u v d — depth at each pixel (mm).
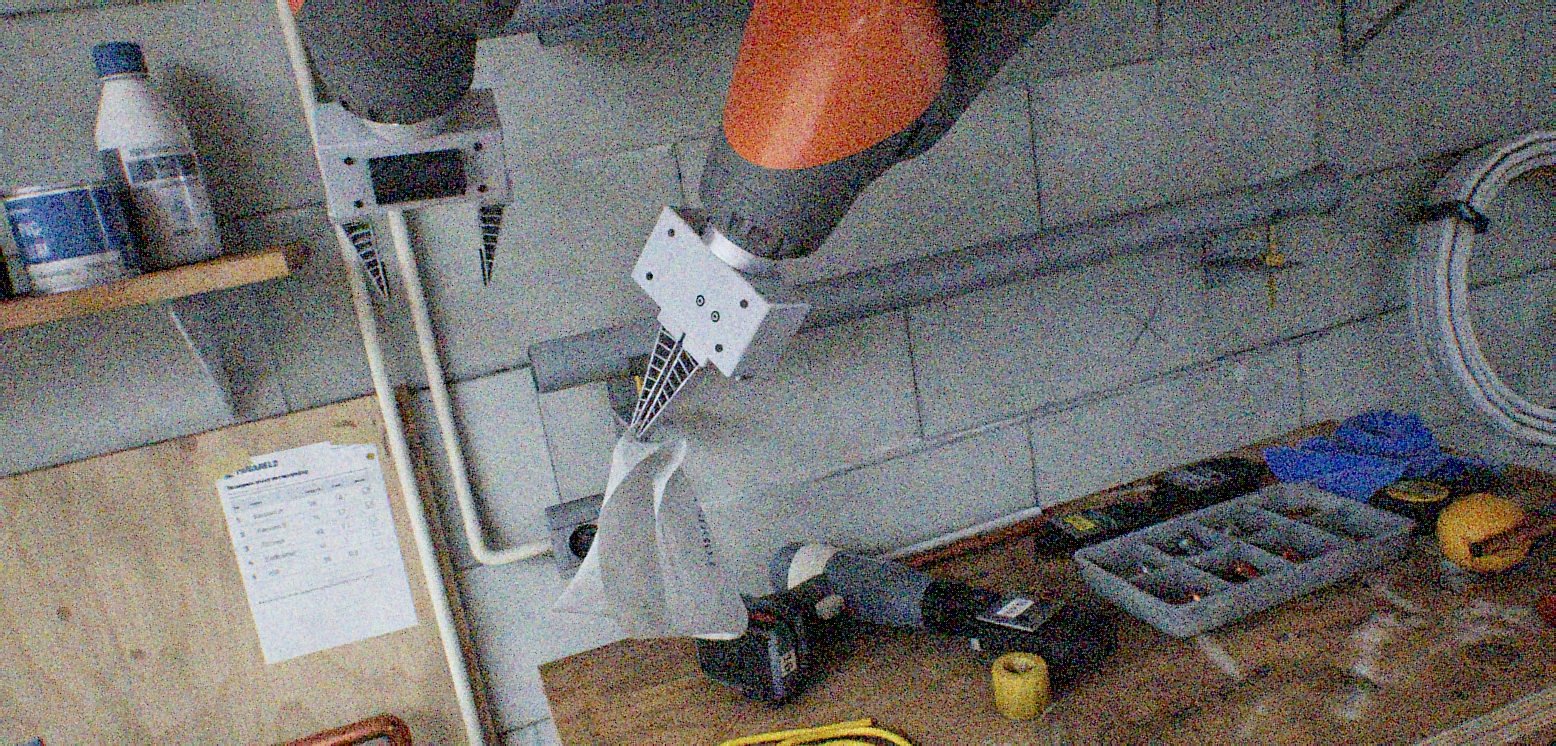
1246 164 1363
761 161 668
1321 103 1385
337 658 1075
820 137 647
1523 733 837
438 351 1072
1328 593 1029
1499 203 1521
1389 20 1321
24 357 953
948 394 1278
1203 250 1365
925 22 626
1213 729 855
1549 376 1622
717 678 1052
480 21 603
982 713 932
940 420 1281
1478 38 1453
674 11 909
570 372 1000
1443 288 1375
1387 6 1391
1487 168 1398
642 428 817
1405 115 1435
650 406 810
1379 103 1417
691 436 1179
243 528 1022
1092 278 1316
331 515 1047
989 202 1249
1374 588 1024
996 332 1284
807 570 1147
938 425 1281
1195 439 1416
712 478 1196
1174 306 1365
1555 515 982
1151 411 1383
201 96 962
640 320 1036
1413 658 903
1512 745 854
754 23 652
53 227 799
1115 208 1309
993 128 1233
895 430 1262
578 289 1108
